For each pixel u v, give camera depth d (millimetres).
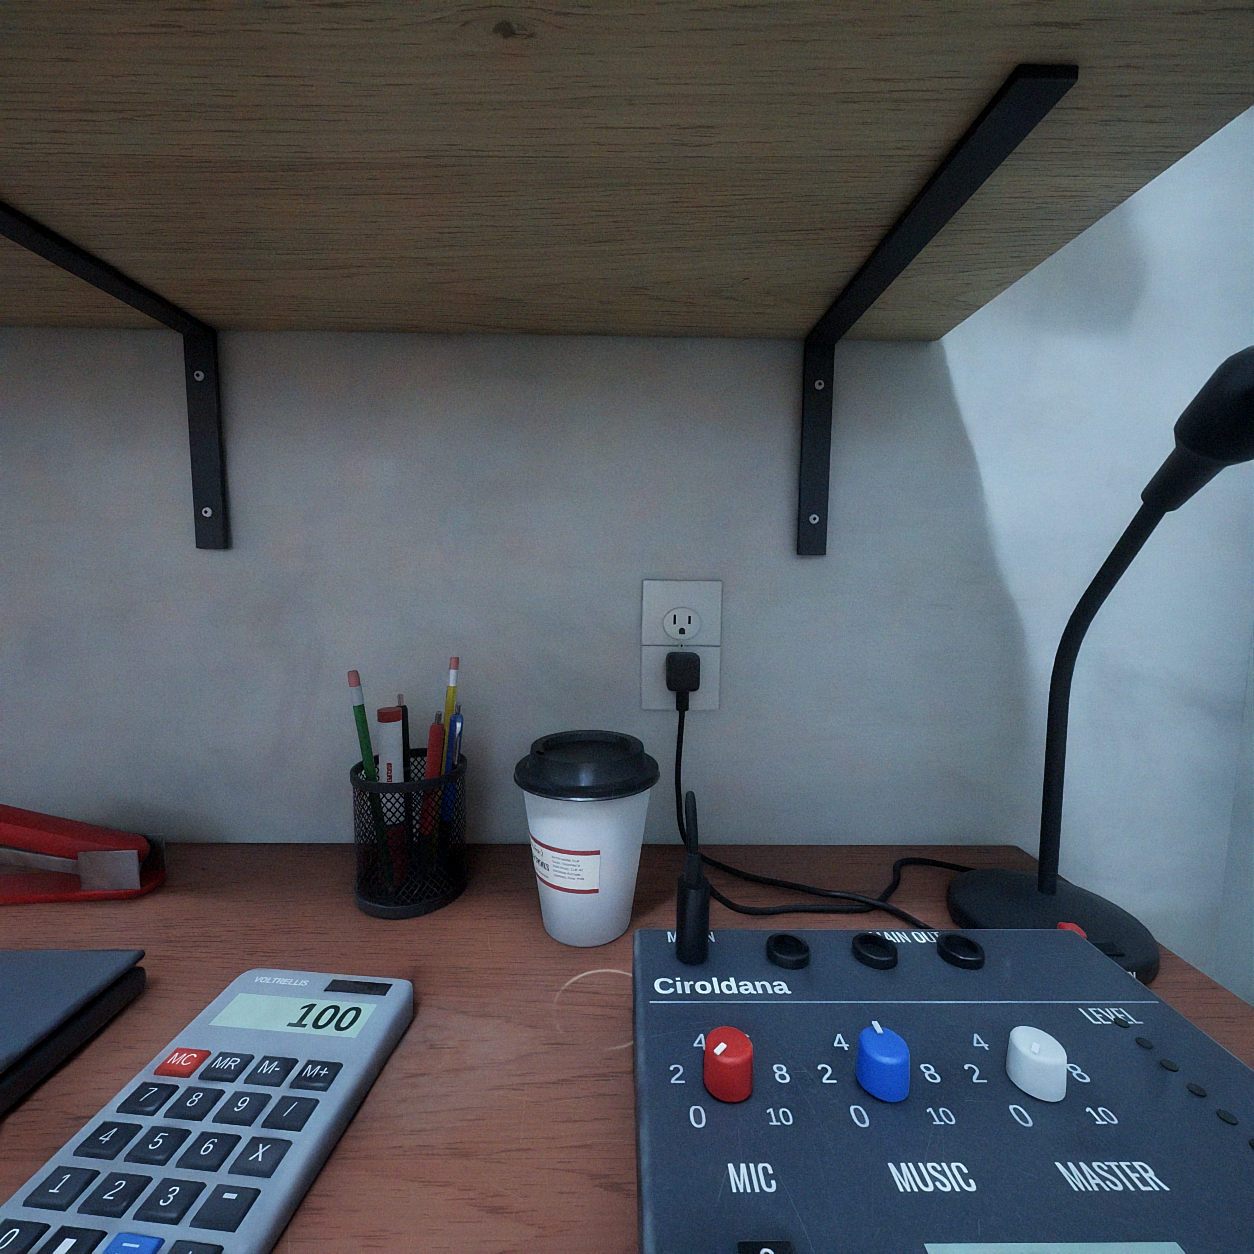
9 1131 243
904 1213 175
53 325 459
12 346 469
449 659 498
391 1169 229
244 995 297
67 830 417
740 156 267
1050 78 218
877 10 198
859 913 407
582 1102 259
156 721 500
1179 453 273
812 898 426
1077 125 247
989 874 423
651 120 247
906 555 494
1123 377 482
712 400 480
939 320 435
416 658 498
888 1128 202
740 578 494
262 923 389
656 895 428
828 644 501
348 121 249
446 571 491
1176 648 505
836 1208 176
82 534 484
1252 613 503
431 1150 237
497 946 367
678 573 493
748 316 431
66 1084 265
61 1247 188
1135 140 255
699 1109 208
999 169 274
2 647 492
